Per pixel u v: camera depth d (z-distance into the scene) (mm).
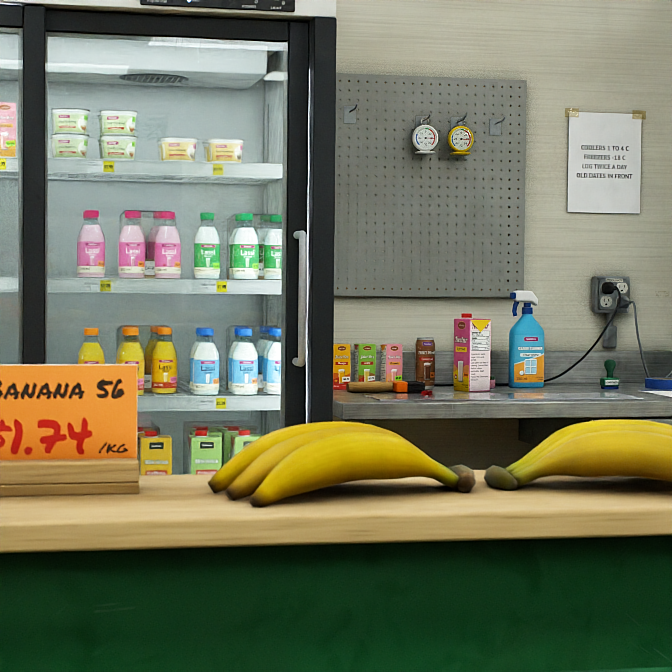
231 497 1101
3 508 1055
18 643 1044
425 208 4261
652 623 1139
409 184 4249
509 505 1093
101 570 1053
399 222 4247
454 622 1107
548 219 4364
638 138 4404
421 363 4068
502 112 4297
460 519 1058
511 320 4352
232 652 1074
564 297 4382
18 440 1137
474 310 4328
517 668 1119
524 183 4318
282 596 1080
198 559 1067
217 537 1024
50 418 1141
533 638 1120
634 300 4427
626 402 3725
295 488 1082
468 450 4340
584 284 4394
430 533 1054
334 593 1088
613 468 1157
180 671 1067
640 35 4401
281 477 1078
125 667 1059
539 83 4344
